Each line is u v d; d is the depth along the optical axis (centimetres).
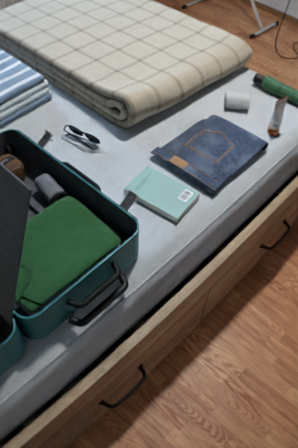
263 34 299.1
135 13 177.5
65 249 106.6
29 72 147.8
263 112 152.6
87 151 137.9
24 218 74.1
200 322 160.0
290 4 307.1
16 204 74.5
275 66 271.3
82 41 161.5
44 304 99.0
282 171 143.4
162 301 129.9
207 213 123.6
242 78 166.1
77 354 101.8
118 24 170.7
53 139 141.4
